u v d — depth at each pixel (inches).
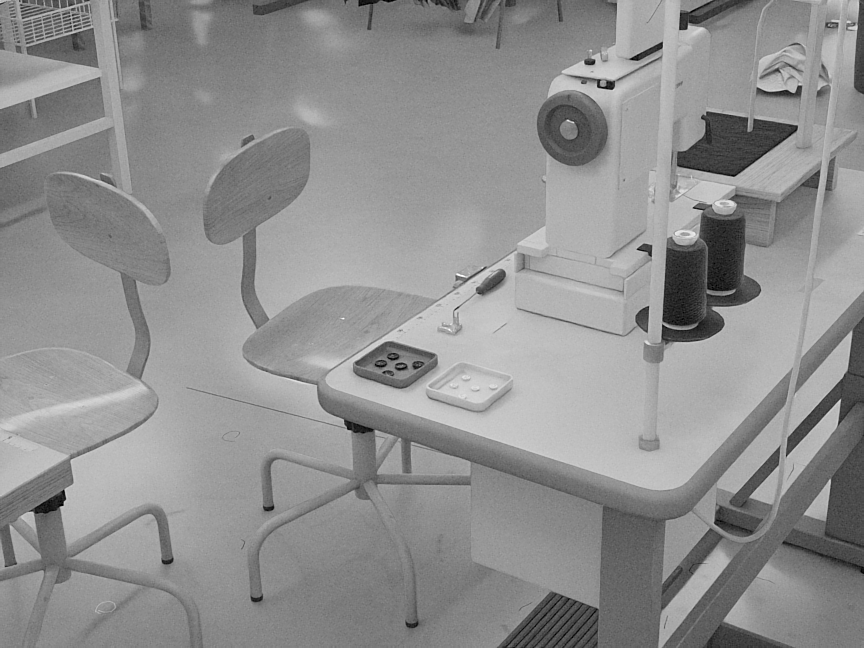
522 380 72.61
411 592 101.24
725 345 75.68
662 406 69.77
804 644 99.93
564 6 279.90
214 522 115.79
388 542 112.57
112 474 123.03
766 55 242.81
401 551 101.22
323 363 99.78
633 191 76.64
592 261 77.01
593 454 65.77
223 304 154.82
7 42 215.96
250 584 105.43
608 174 74.34
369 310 107.77
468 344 76.54
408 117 215.60
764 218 87.04
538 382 72.37
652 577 68.54
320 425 129.94
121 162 185.02
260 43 259.01
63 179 96.35
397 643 101.07
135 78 239.33
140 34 267.31
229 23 273.71
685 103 80.45
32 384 98.20
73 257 168.07
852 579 106.71
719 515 112.98
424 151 200.71
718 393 70.85
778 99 219.27
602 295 76.60
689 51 79.35
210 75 239.96
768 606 103.95
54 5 291.44
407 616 102.34
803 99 90.89
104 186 92.78
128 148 205.12
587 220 76.18
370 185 188.40
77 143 207.79
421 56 247.98
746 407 69.48
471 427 68.34
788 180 86.93
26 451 67.31
